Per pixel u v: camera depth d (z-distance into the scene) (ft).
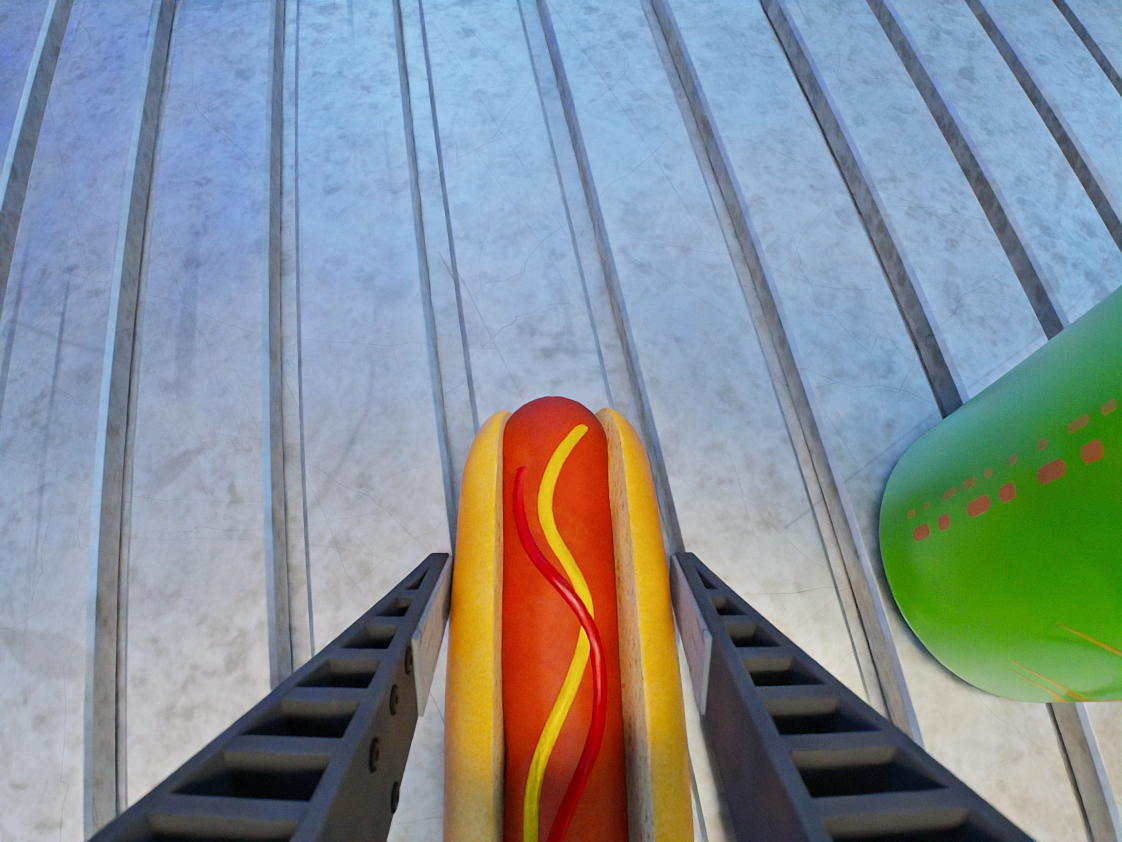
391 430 0.569
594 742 0.390
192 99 0.708
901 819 0.223
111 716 0.503
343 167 0.674
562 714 0.394
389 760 0.306
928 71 0.766
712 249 0.649
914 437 0.581
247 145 0.683
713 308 0.624
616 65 0.741
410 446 0.564
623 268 0.637
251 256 0.631
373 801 0.278
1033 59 0.782
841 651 0.512
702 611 0.387
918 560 0.467
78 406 0.569
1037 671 0.401
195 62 0.730
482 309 0.616
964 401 0.600
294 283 0.667
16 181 0.684
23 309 0.604
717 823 0.499
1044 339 0.625
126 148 0.680
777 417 0.584
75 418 0.564
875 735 0.266
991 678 0.453
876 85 0.746
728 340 0.611
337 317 0.608
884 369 0.606
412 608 0.388
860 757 0.261
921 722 0.493
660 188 0.675
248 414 0.571
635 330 0.612
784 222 0.664
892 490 0.524
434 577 0.435
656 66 0.743
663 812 0.380
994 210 0.704
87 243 0.633
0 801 0.449
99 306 0.607
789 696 0.298
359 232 0.644
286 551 0.567
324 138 0.689
